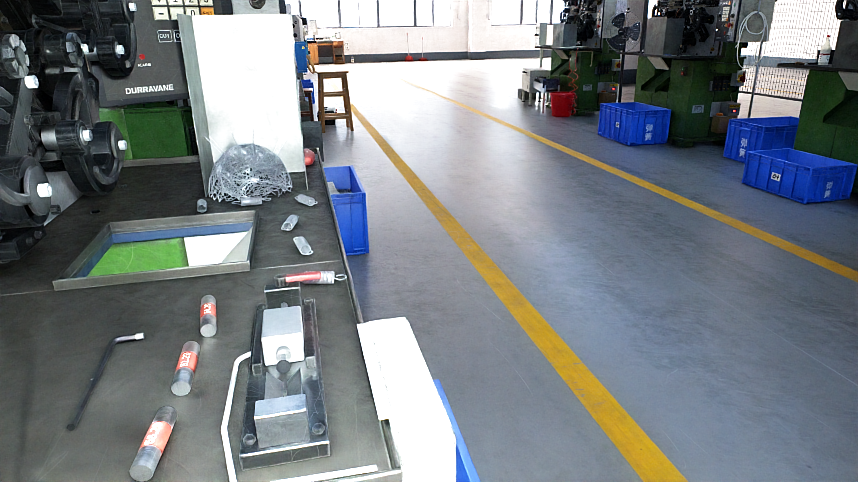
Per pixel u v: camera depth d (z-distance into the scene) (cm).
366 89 1047.8
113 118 117.2
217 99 102.9
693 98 498.5
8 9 70.2
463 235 303.7
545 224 318.4
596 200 360.4
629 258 270.1
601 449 148.6
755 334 202.0
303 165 110.6
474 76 1285.6
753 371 180.5
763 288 237.0
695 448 148.1
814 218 320.8
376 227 318.2
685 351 192.4
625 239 294.1
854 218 319.7
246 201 89.0
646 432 154.4
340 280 62.5
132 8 90.0
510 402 168.0
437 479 37.5
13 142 53.7
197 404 42.0
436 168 449.2
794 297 228.6
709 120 510.0
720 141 522.3
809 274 249.3
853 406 162.7
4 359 48.1
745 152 447.7
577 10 702.4
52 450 37.4
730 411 162.0
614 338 201.3
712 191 375.7
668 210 338.7
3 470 35.7
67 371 46.3
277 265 66.8
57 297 59.5
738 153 455.4
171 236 82.0
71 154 65.4
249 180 91.0
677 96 512.1
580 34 692.9
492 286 243.5
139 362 47.5
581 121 658.5
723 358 187.9
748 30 427.9
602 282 245.4
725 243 286.4
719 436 152.2
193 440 38.3
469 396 171.1
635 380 177.2
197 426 39.6
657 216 328.5
